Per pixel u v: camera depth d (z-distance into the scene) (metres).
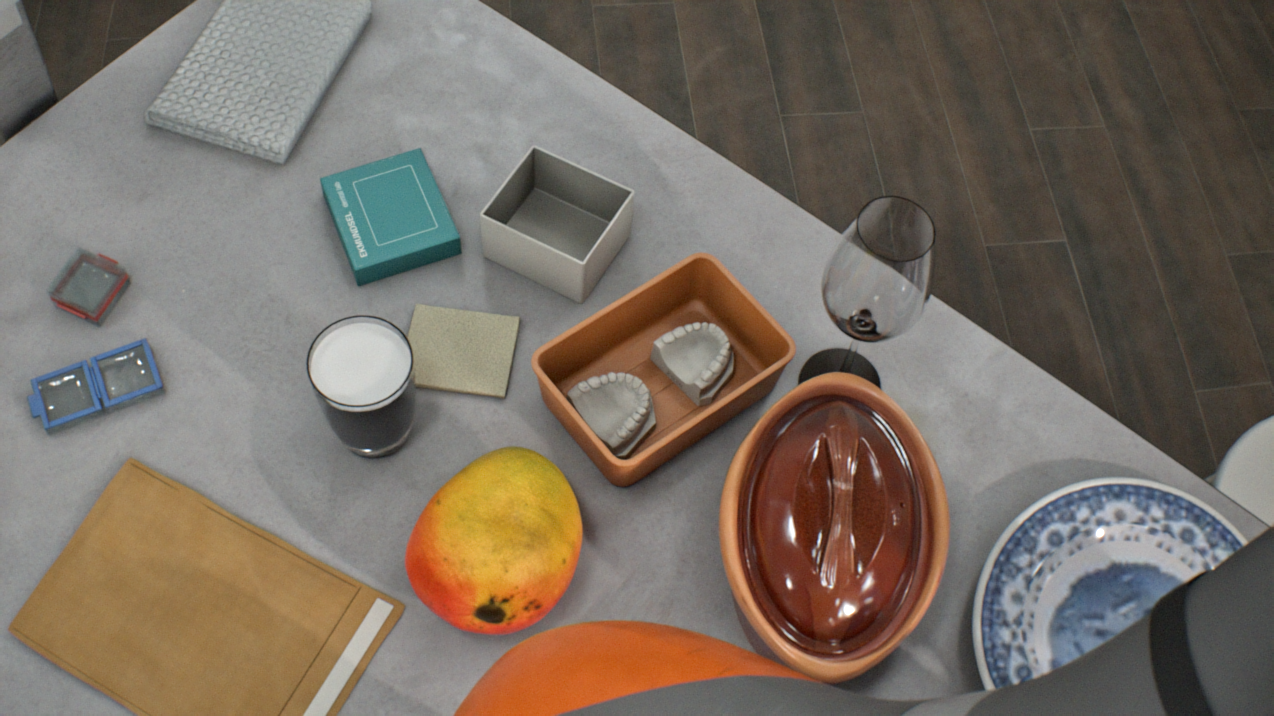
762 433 1.047
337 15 1.386
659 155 1.305
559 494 1.005
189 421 1.143
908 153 2.387
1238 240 2.270
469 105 1.342
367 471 1.117
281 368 1.174
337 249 1.245
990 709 0.425
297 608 1.039
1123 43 2.546
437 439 1.134
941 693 0.997
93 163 1.305
